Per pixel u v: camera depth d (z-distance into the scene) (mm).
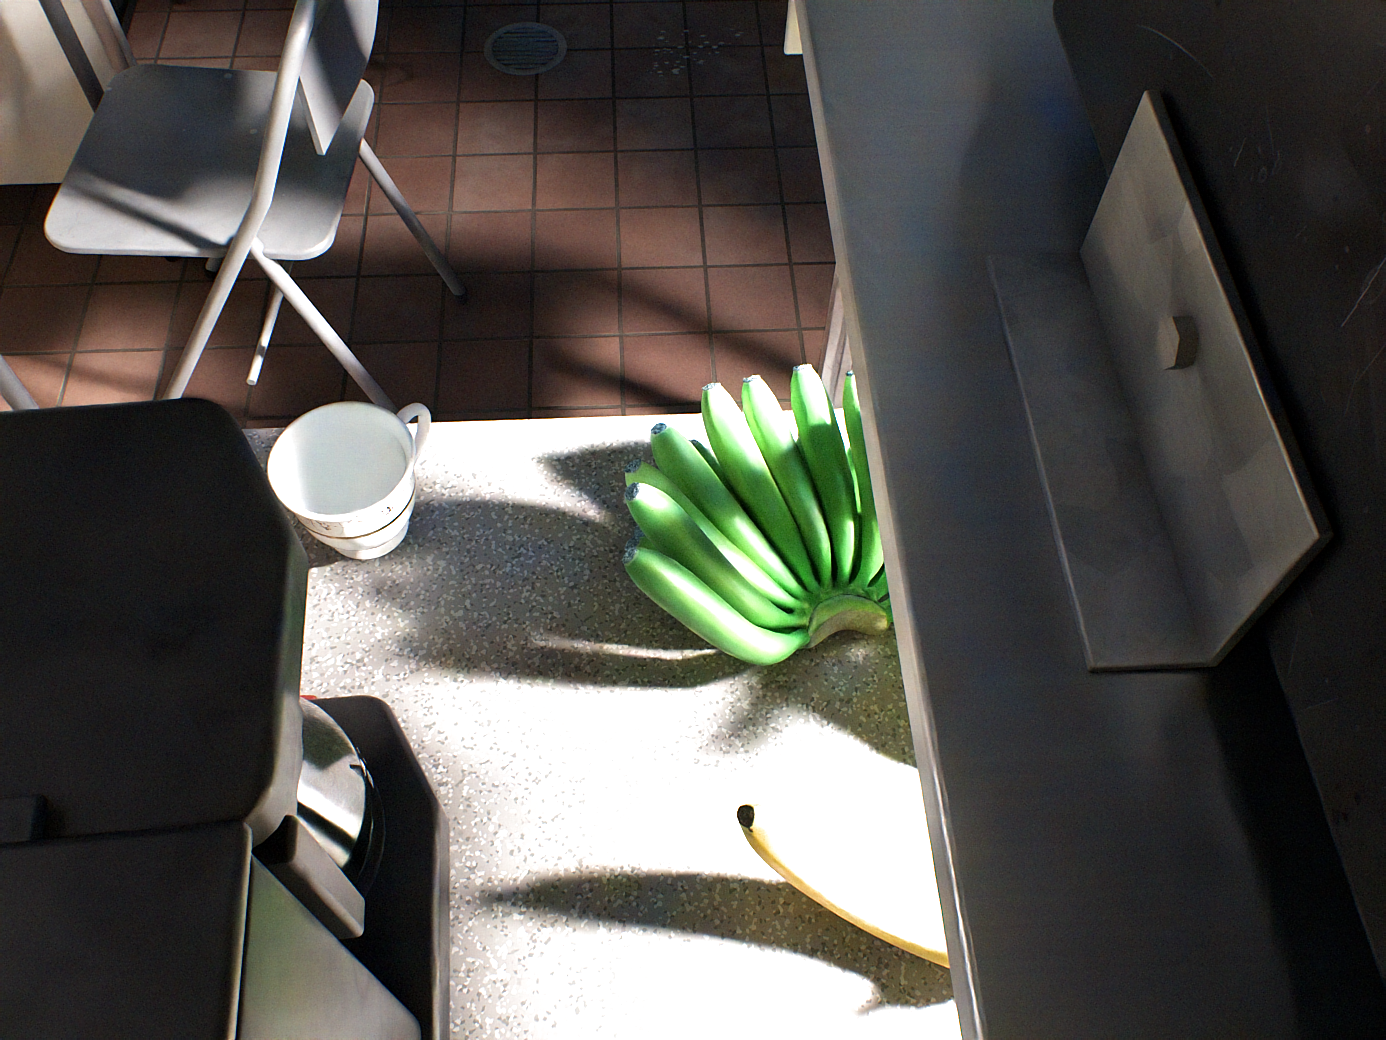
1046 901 191
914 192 276
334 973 419
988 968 185
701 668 728
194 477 412
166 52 2441
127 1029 309
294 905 378
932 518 229
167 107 1672
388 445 753
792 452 745
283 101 1300
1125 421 238
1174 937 188
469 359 2027
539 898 654
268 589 389
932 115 290
